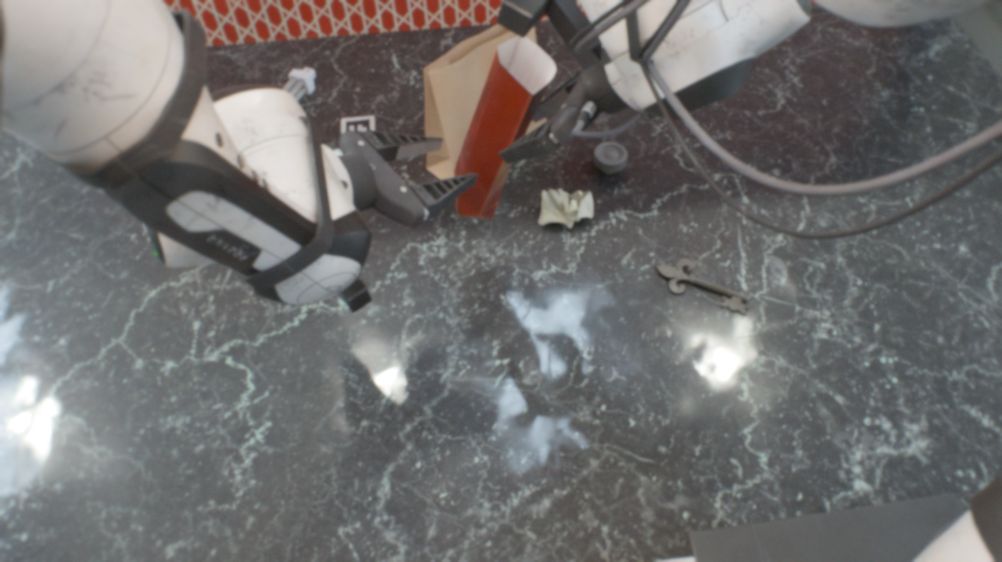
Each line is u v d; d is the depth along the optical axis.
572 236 1.044
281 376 0.906
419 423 0.870
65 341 0.933
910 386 0.904
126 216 1.061
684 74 0.544
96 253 1.020
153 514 0.802
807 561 0.732
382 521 0.800
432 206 0.751
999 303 0.980
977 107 1.220
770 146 1.158
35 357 0.919
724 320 0.961
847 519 0.758
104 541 0.783
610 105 0.719
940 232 1.054
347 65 1.271
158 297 0.976
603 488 0.825
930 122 1.196
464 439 0.859
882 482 0.830
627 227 1.055
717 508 0.811
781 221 1.064
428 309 0.968
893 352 0.933
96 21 0.327
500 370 0.914
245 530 0.793
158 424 0.866
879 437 0.863
